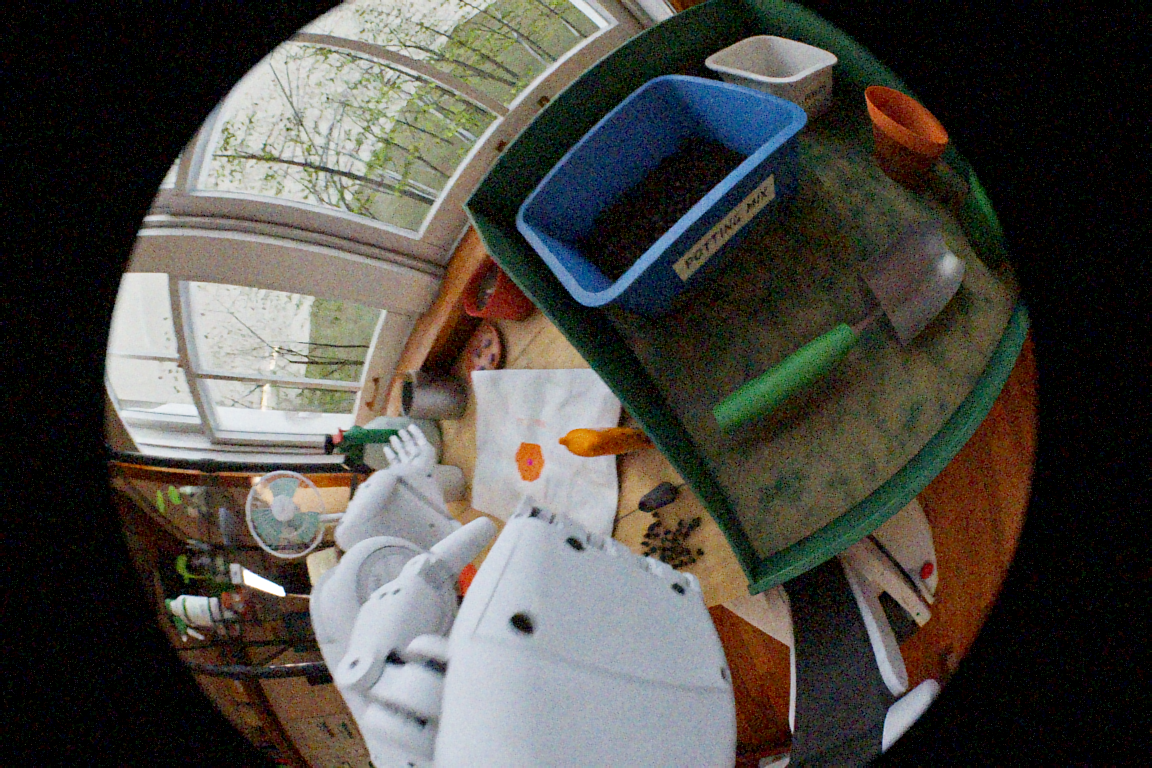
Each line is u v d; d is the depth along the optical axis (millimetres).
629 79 165
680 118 187
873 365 136
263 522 275
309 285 289
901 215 90
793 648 212
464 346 526
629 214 276
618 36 156
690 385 242
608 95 183
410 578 71
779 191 144
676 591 75
